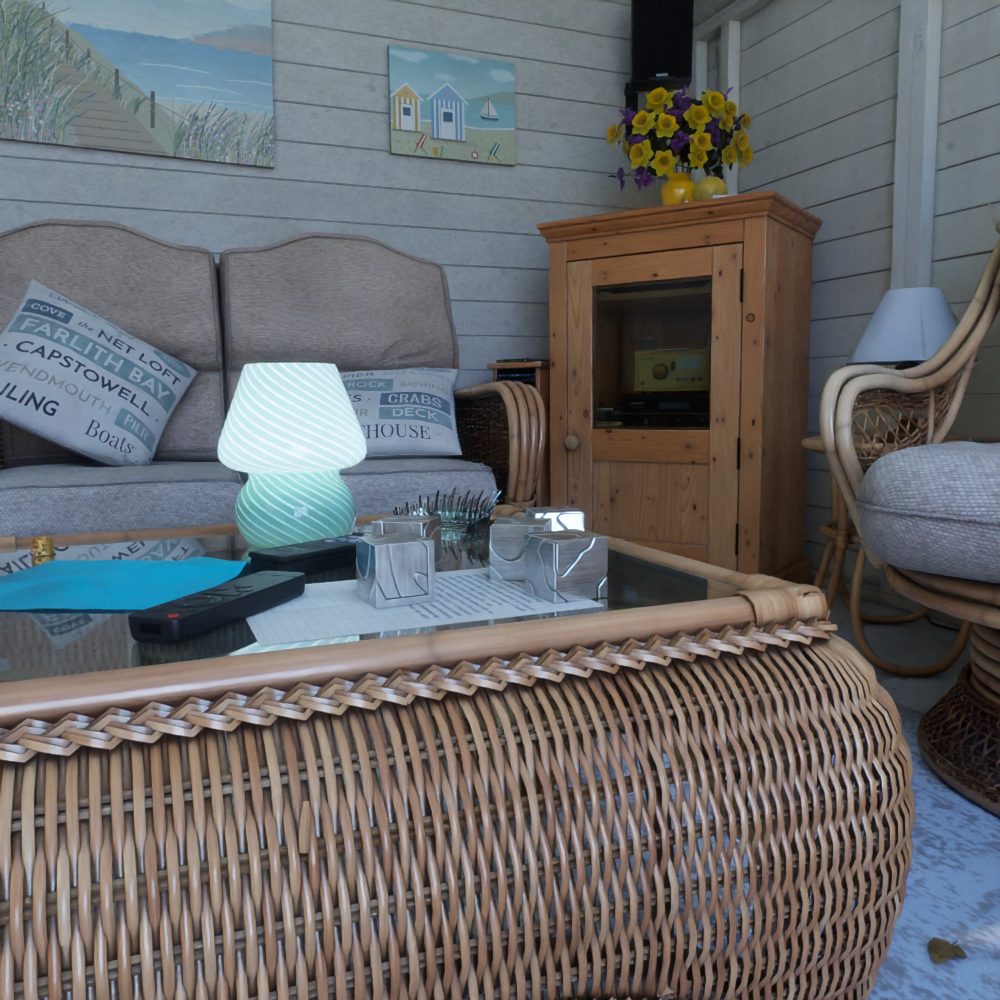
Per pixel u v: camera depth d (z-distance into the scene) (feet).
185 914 1.370
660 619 1.915
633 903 1.656
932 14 7.077
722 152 8.080
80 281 6.696
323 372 2.854
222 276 7.175
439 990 1.524
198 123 8.039
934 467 3.568
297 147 8.456
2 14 7.373
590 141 9.639
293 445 2.738
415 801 1.537
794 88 8.697
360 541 2.114
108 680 1.501
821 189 8.440
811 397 8.711
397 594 2.054
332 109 8.548
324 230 8.630
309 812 1.460
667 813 1.712
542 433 5.958
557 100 9.441
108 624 3.427
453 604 2.073
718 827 1.732
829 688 1.963
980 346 6.960
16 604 2.105
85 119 7.686
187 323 6.865
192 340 6.850
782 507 7.850
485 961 1.543
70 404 5.861
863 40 7.872
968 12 6.899
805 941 1.856
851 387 4.371
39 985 1.283
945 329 5.944
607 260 7.886
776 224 7.286
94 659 3.445
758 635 1.974
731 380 7.356
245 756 1.517
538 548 2.120
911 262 7.346
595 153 9.677
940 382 4.976
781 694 1.898
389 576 2.041
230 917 1.389
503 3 9.107
